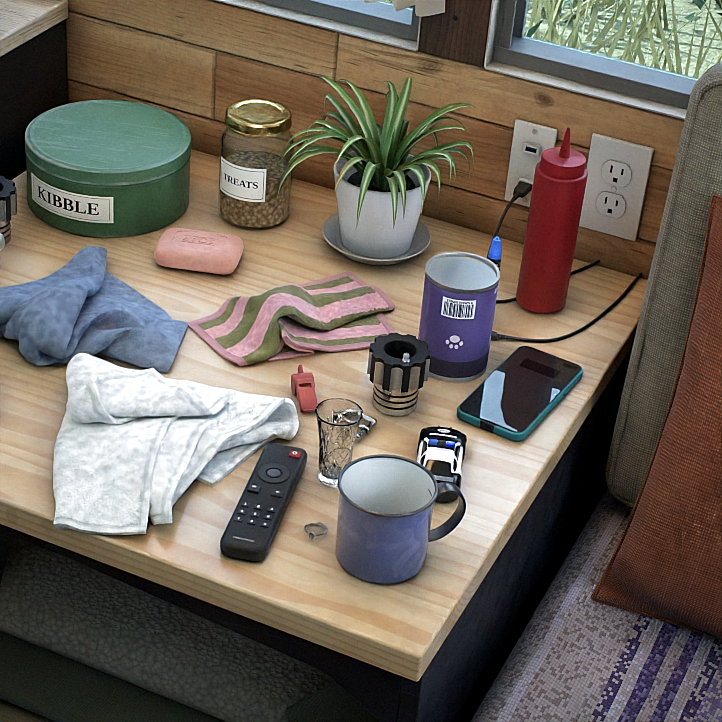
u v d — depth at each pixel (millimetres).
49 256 1894
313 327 1788
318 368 1749
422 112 1976
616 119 1876
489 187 1985
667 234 1688
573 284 1929
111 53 2123
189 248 1879
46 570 1918
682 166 1660
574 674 1611
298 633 1454
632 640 1657
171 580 1490
